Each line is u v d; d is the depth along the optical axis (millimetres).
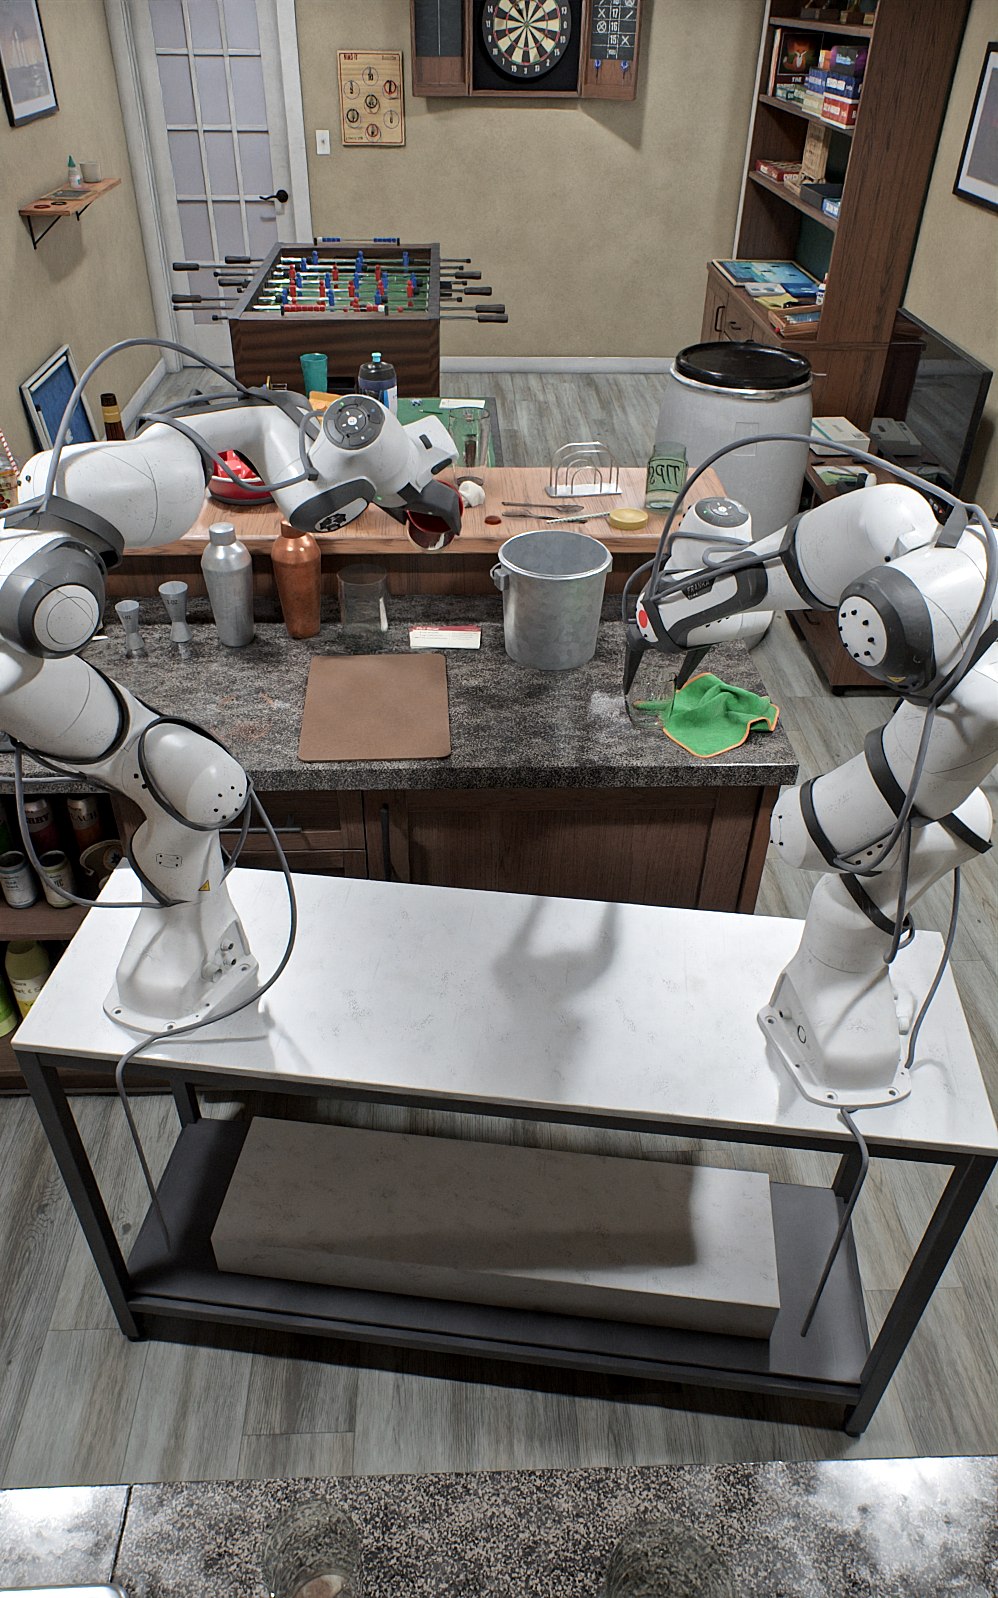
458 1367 1875
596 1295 1751
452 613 2136
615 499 2206
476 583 2192
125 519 1102
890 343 3674
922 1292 1517
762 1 5522
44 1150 2210
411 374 4094
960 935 2742
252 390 1311
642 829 1874
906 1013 1489
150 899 1441
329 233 6088
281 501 1316
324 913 1634
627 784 1755
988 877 2922
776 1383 1729
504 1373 1868
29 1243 2047
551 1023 1468
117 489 1086
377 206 6016
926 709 1056
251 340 4000
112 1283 1785
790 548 1165
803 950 1401
